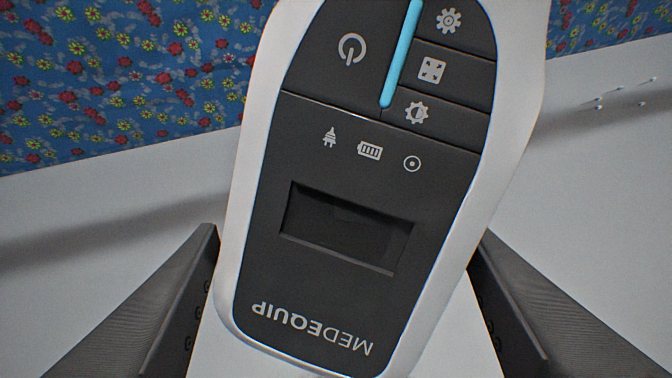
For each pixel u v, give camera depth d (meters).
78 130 0.525
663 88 0.600
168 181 0.527
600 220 0.458
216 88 0.534
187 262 0.105
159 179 0.531
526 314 0.084
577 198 0.479
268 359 0.378
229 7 0.459
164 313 0.089
